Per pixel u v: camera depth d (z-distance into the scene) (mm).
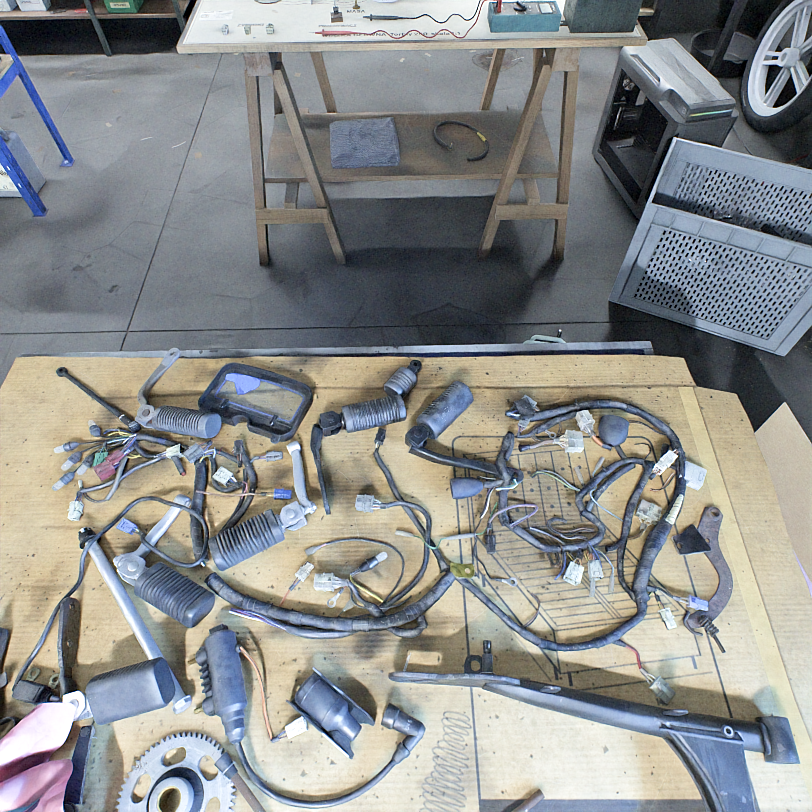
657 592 747
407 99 2848
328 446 875
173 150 2607
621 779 631
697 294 1909
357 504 798
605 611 733
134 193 2427
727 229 1659
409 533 795
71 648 700
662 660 700
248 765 629
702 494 826
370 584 755
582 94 2865
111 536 795
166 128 2711
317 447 856
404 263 2171
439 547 783
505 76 2972
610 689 682
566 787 628
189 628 725
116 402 924
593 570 745
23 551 783
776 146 2597
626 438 880
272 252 2211
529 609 735
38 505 822
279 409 914
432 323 1997
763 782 629
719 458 860
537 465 854
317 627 715
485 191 2421
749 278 1757
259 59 1525
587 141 2629
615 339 1950
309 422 900
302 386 922
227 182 2467
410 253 2203
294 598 745
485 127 2148
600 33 1502
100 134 2686
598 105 2805
